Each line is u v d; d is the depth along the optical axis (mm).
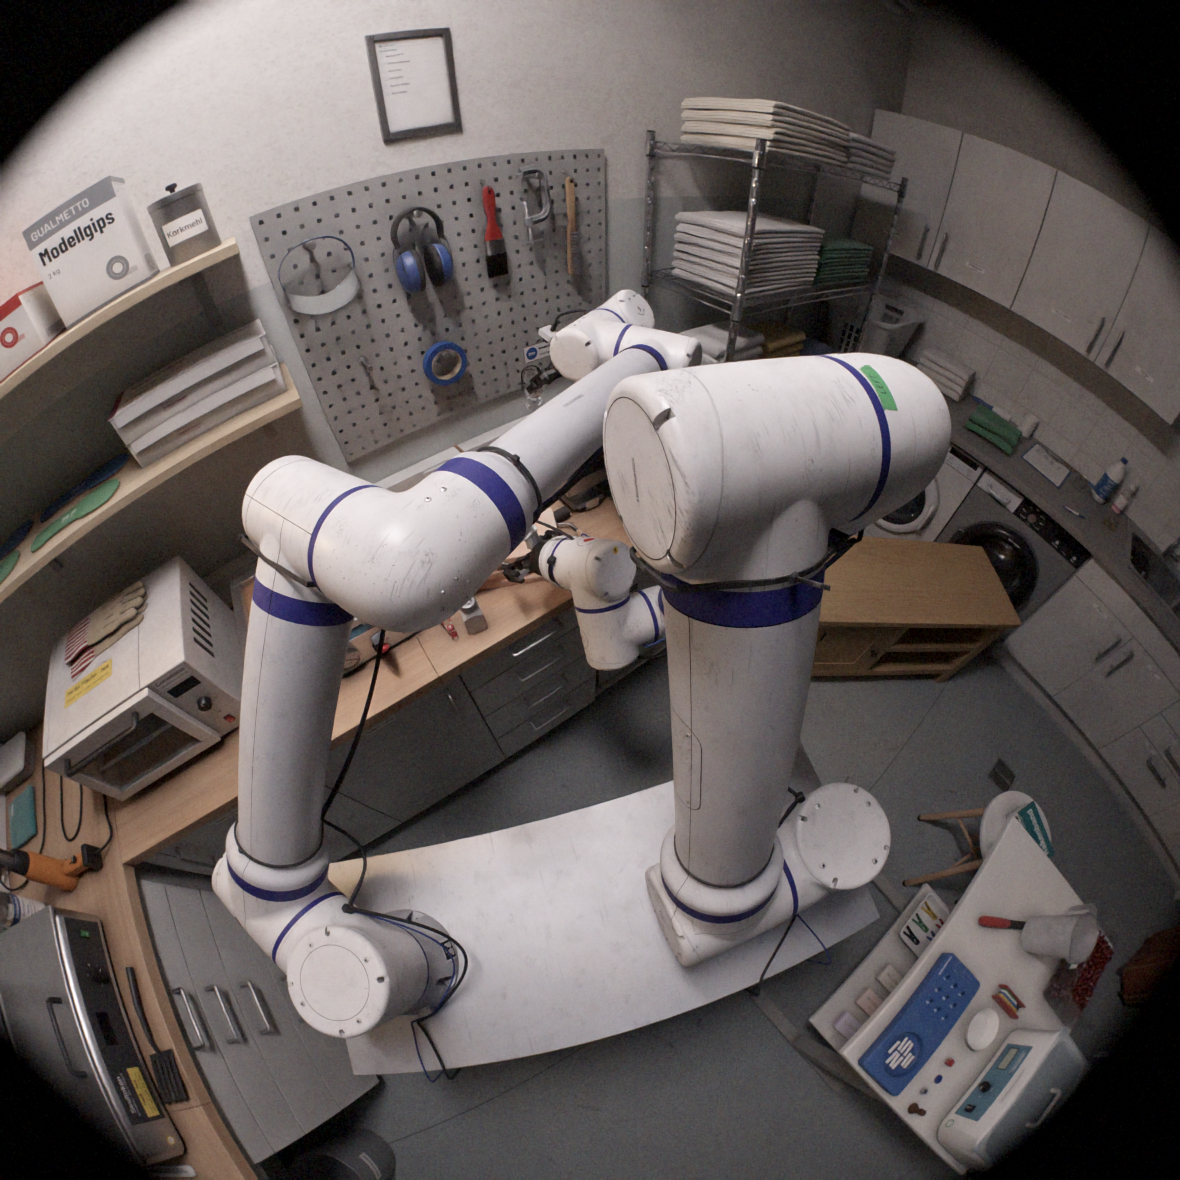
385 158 664
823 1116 841
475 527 379
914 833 1412
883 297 1800
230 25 282
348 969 454
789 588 253
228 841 497
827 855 514
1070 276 854
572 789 1652
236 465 940
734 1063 1025
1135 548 1154
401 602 348
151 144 379
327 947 469
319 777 503
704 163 1021
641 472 249
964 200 1036
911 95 993
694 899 454
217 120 424
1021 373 1426
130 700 640
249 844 478
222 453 897
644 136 883
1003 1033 473
